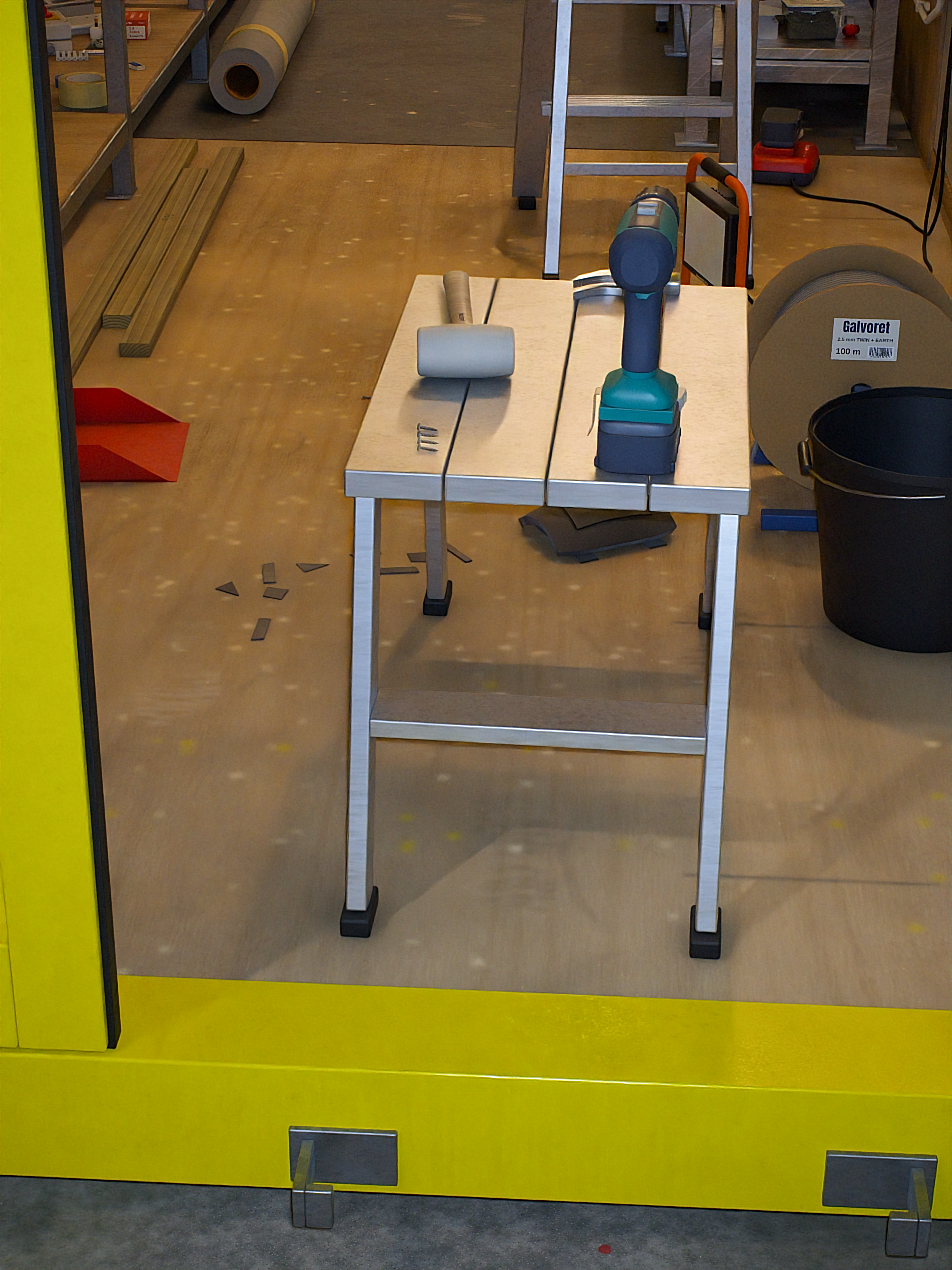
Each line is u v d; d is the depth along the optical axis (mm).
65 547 1991
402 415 2422
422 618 3071
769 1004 2322
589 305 2731
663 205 2239
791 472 3328
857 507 2919
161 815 2630
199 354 3934
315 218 4615
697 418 2422
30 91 1815
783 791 2689
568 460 2320
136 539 3280
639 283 2171
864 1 5482
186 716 2832
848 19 5234
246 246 4454
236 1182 2295
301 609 3091
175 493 3422
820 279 3362
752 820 2632
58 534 1984
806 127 5243
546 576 3186
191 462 3525
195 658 2966
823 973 2373
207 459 3536
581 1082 2215
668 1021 2295
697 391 2490
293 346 3973
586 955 2397
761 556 3249
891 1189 2242
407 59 5771
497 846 2579
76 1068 2242
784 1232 2397
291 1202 2430
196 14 5432
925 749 2778
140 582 3159
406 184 4827
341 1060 2236
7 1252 2360
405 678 2923
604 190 4802
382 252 4429
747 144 4201
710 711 2337
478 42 5938
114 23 4569
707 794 2356
